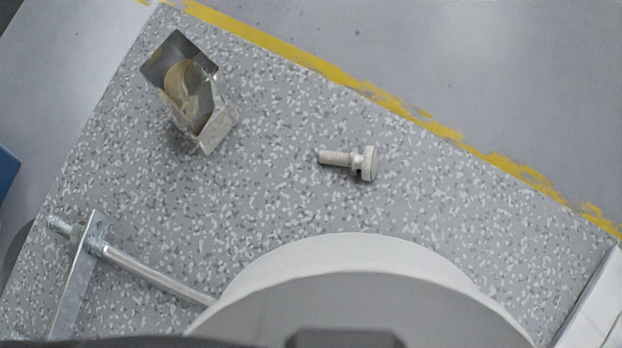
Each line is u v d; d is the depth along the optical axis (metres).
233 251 0.294
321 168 0.307
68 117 1.356
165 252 0.296
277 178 0.306
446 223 0.292
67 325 0.274
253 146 0.313
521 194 0.295
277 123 0.317
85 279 0.286
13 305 0.288
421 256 0.109
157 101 0.327
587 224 0.286
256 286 0.071
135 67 0.336
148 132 0.320
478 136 1.272
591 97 1.292
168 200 0.305
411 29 1.378
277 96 0.323
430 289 0.064
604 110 1.278
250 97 0.324
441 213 0.294
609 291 0.260
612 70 1.316
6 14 1.504
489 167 0.301
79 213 0.306
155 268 0.280
